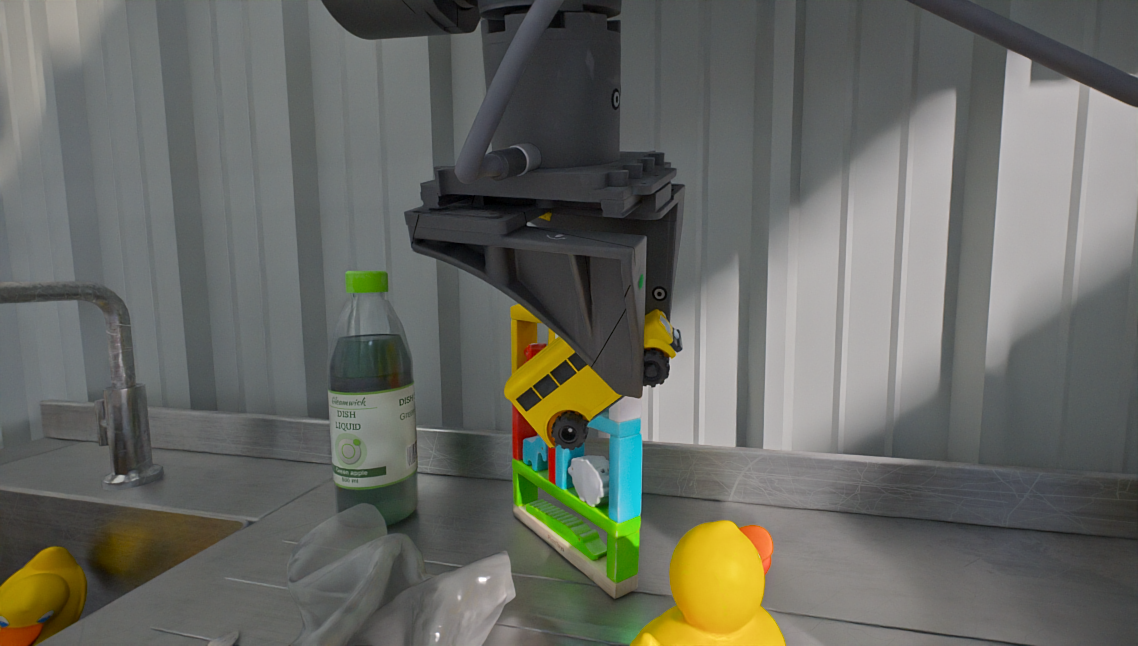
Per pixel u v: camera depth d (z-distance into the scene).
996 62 0.429
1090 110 0.431
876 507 0.418
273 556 0.367
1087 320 0.447
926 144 0.463
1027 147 0.445
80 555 0.474
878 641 0.277
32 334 0.761
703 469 0.449
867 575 0.338
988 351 0.445
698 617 0.216
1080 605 0.306
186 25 0.642
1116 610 0.301
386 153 0.593
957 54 0.451
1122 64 0.424
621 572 0.314
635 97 0.520
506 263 0.205
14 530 0.493
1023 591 0.319
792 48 0.458
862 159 0.477
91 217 0.704
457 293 0.587
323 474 0.518
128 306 0.708
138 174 0.683
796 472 0.430
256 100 0.628
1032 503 0.391
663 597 0.317
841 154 0.480
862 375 0.495
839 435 0.503
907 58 0.459
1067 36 0.431
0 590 0.425
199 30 0.638
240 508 0.444
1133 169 0.429
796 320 0.504
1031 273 0.454
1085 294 0.446
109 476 0.492
